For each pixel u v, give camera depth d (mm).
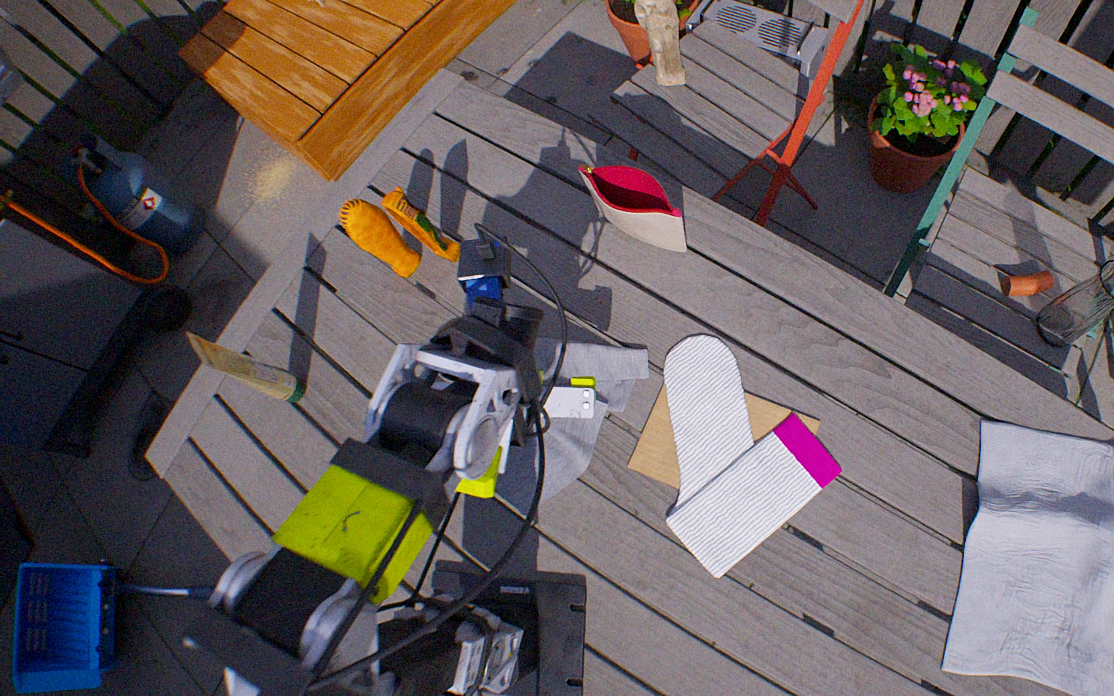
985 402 662
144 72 1572
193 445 638
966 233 1031
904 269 1153
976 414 657
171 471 622
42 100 1279
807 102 1049
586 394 538
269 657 214
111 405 1392
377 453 319
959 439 648
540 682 554
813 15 1518
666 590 597
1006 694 557
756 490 618
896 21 1380
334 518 284
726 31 1186
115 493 1304
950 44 1364
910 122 1309
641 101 1122
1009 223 1040
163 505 1301
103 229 1425
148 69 1581
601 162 762
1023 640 574
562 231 729
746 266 714
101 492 1303
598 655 578
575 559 607
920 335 687
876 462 640
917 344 684
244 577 240
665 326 689
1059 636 572
